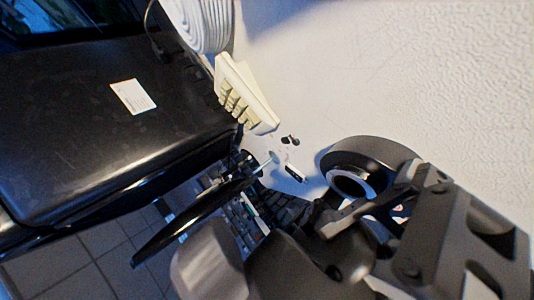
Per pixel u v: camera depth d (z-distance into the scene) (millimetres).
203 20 169
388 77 100
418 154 112
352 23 100
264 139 343
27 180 216
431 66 84
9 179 212
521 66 67
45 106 240
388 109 110
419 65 87
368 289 64
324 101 148
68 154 234
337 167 136
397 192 82
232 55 244
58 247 1644
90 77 267
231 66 193
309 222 114
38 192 216
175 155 286
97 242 1988
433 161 108
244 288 67
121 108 268
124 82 280
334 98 137
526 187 85
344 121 143
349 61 112
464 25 71
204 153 387
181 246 56
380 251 78
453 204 57
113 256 2049
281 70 172
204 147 317
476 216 59
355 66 111
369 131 129
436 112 93
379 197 89
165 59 302
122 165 248
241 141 557
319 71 135
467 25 71
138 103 278
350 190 144
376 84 107
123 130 261
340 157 133
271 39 159
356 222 88
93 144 245
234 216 5477
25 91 238
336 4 101
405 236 58
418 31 81
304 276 65
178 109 297
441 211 57
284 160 318
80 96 256
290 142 250
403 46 88
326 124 162
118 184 250
